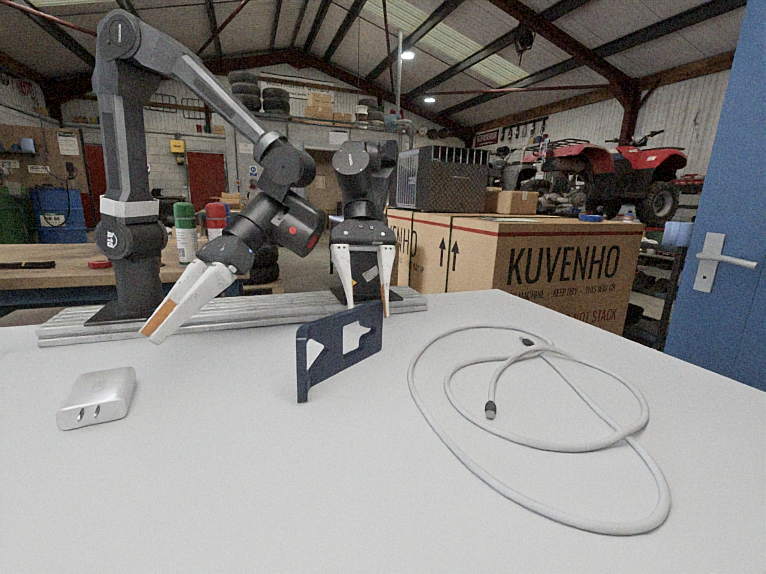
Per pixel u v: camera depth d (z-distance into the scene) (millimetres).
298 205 508
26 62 7859
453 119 12852
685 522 277
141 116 552
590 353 581
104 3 6384
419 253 2868
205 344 566
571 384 470
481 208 3061
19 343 547
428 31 7649
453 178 2896
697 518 281
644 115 7405
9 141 5302
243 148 7387
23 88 7916
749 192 879
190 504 278
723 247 933
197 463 320
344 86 11313
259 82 10475
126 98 524
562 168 4656
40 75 8498
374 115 9251
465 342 608
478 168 2959
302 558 240
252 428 370
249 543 249
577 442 365
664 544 259
